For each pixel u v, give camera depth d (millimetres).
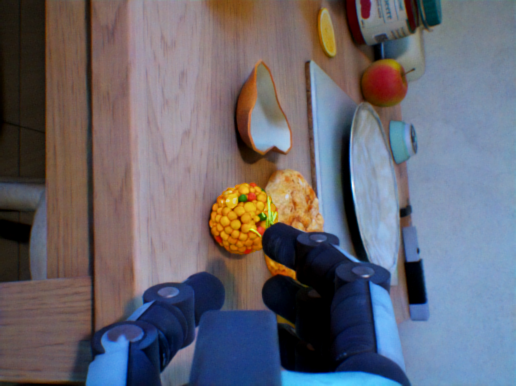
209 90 342
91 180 334
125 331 173
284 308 211
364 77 676
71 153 344
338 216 525
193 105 323
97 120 282
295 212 396
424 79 937
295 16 501
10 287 329
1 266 1031
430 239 905
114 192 272
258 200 315
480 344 854
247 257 362
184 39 323
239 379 79
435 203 907
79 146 342
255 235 308
